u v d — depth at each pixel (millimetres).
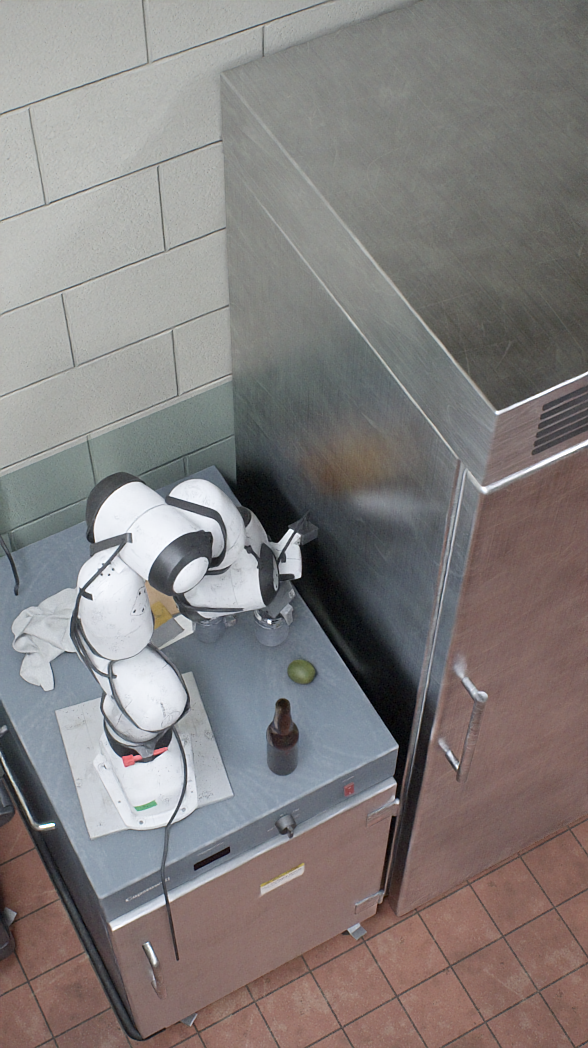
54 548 2962
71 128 2277
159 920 2726
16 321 2539
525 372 1944
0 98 2167
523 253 2069
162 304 2696
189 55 2284
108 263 2544
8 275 2447
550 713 2922
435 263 2059
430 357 2019
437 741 2719
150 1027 3214
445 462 2121
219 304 2777
